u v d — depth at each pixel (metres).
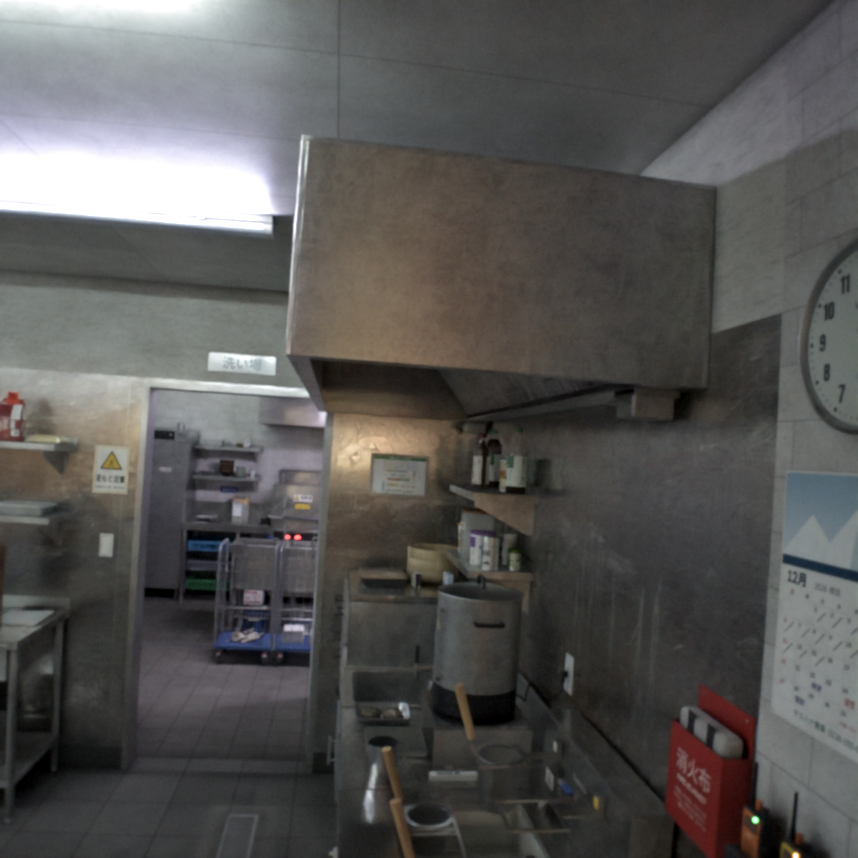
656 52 1.344
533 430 2.857
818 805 1.061
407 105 1.636
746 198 1.394
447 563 3.553
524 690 2.630
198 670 5.323
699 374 1.500
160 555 7.495
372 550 3.836
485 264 1.442
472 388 3.369
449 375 3.667
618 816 1.532
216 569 7.538
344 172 1.406
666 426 1.690
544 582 2.572
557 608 2.405
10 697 3.011
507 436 3.291
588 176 1.475
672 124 1.636
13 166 2.134
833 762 1.038
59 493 3.621
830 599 1.077
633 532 1.837
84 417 3.645
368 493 3.839
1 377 3.591
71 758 3.600
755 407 1.324
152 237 2.874
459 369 1.453
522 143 1.802
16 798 3.225
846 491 1.060
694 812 1.315
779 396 1.251
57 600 3.590
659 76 1.431
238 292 3.765
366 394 3.806
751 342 1.350
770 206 1.309
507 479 2.750
